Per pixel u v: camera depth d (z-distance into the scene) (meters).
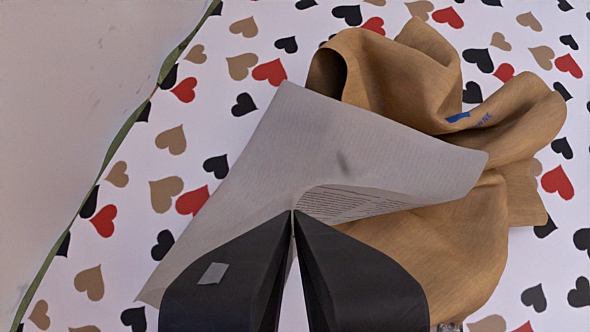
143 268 0.290
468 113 0.247
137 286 0.284
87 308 0.278
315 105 0.245
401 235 0.254
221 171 0.321
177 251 0.245
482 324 0.255
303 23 0.383
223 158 0.326
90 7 0.246
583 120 0.317
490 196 0.265
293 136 0.260
